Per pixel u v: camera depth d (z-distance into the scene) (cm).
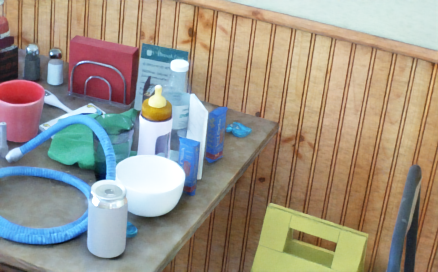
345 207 233.0
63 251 172.8
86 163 194.5
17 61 225.1
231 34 224.0
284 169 234.1
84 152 196.0
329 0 212.1
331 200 233.4
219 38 225.2
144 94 209.0
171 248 176.8
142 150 192.1
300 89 223.7
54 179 192.3
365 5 209.7
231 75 228.2
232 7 219.1
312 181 233.3
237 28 222.6
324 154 228.7
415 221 202.1
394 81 214.9
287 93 225.3
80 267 169.4
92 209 168.0
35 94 205.7
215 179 198.1
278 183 236.4
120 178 187.5
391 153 222.7
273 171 235.5
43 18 239.3
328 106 223.1
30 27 241.7
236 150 208.6
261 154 234.6
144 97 209.1
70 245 174.5
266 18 217.2
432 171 221.2
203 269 255.4
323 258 220.7
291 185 235.5
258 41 222.2
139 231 180.3
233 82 228.9
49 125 206.9
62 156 197.4
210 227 249.0
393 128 219.8
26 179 191.2
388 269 168.0
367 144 223.8
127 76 216.9
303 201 236.1
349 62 217.0
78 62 218.8
